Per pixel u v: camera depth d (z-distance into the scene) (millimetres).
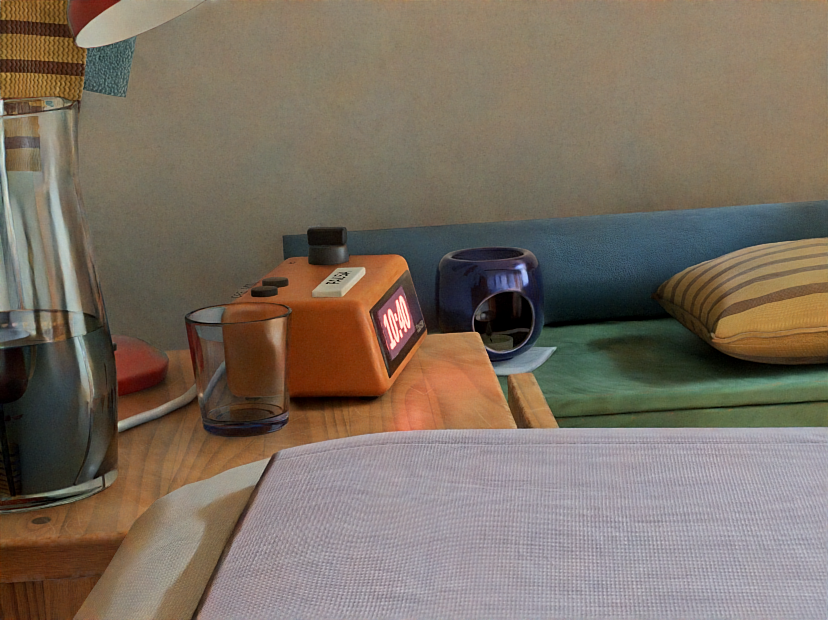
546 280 1960
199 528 705
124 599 653
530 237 1970
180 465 1097
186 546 681
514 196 2225
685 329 1943
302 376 1209
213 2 2171
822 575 594
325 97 2195
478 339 1371
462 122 2208
